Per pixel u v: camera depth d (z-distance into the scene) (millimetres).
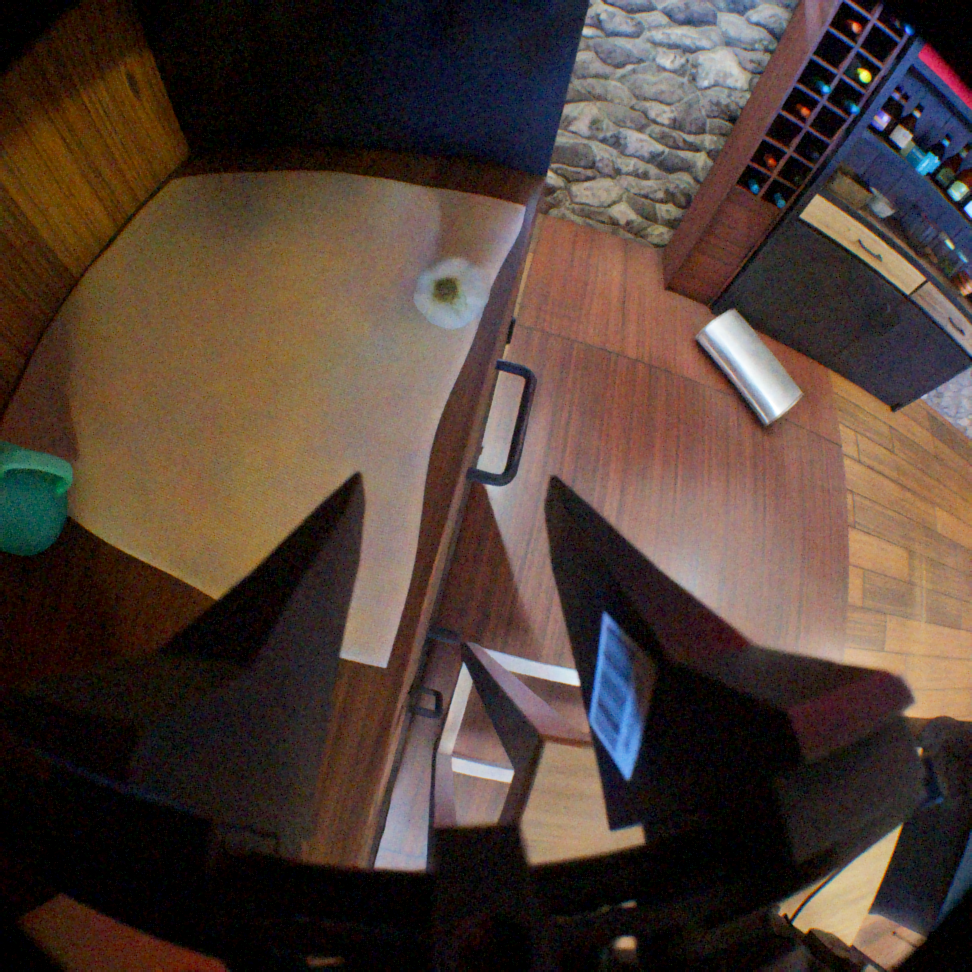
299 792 60
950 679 1097
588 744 214
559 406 1284
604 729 72
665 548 1177
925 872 272
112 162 238
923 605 1200
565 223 1571
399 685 203
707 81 803
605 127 1108
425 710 434
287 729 57
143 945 88
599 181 1343
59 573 195
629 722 63
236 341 254
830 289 1113
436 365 258
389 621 211
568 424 1268
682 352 1408
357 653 204
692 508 1224
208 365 247
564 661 1061
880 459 1395
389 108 290
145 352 247
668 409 1323
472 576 1110
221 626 52
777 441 1339
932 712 1045
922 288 864
